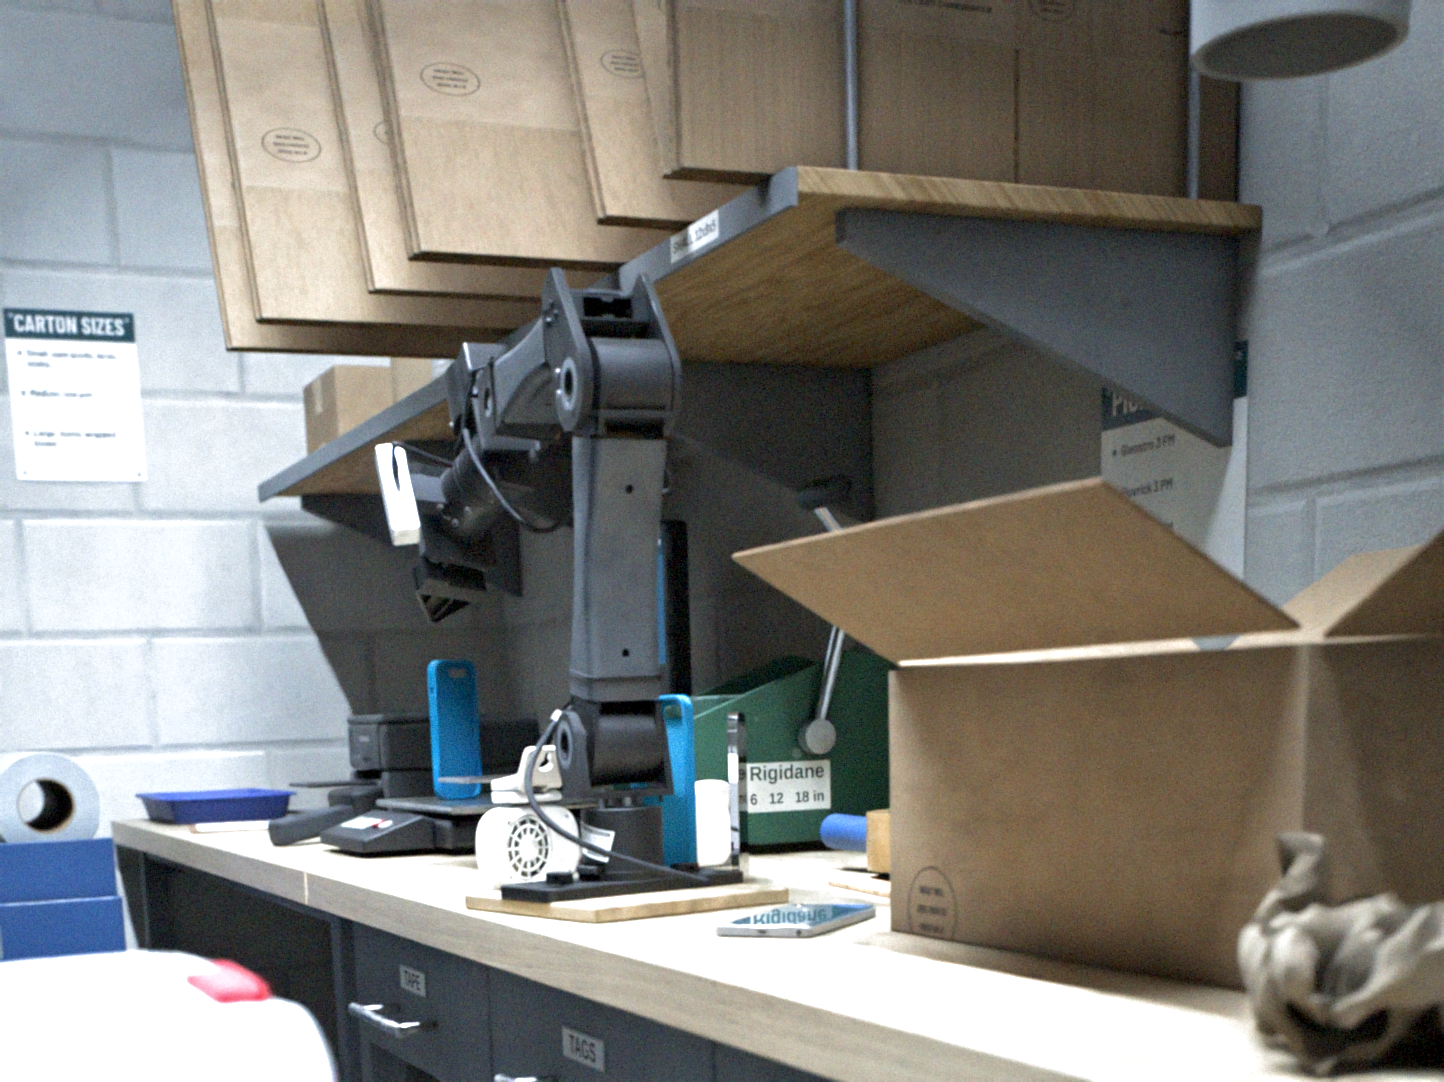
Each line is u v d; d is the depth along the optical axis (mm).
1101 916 1060
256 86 2068
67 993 574
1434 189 1507
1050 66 1611
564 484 2853
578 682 1477
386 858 2147
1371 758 918
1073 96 1624
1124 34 1633
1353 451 1614
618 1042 1315
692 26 1487
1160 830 1005
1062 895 1091
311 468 2994
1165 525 858
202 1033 528
